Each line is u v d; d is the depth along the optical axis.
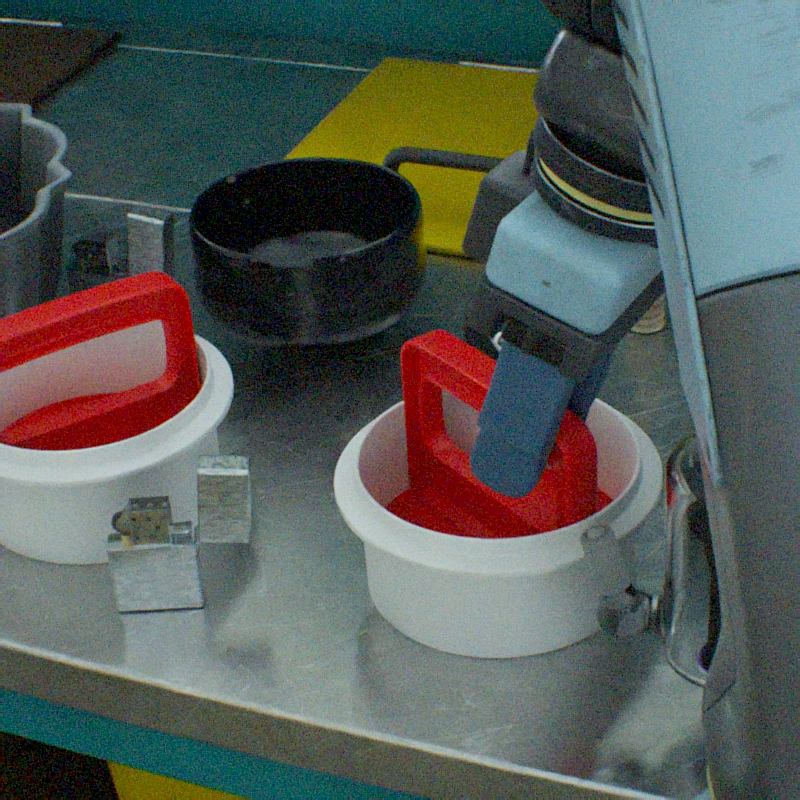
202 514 0.819
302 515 0.901
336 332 0.965
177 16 1.413
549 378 0.735
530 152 0.723
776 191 0.254
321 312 0.959
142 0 1.417
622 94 0.662
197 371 0.913
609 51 0.664
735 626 0.307
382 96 1.269
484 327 0.714
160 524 0.823
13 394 0.941
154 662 0.819
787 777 0.284
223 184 1.023
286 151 1.224
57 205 1.003
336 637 0.826
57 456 0.843
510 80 1.280
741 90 0.251
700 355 0.273
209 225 1.018
